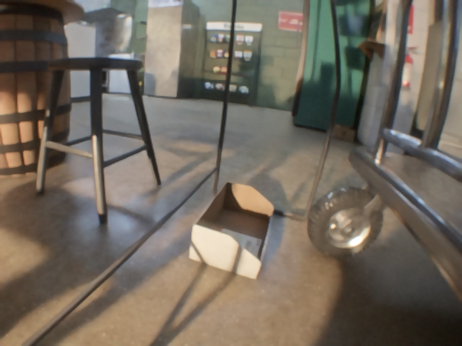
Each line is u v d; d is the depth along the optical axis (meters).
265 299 0.421
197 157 1.229
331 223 0.520
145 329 0.351
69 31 2.811
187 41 4.157
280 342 0.326
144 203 0.760
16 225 0.575
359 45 1.804
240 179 0.994
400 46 0.354
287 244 0.591
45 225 0.596
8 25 0.632
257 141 1.662
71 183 0.851
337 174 1.132
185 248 0.567
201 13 4.269
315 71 2.242
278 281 0.466
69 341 0.307
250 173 1.066
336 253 0.517
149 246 0.565
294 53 3.814
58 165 1.006
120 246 0.555
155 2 3.825
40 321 0.330
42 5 0.711
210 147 1.422
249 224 0.673
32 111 0.786
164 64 4.178
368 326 0.326
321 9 1.974
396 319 0.324
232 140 1.628
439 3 1.204
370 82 1.886
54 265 0.465
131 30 5.036
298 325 0.356
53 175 0.904
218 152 0.760
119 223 0.645
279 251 0.564
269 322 0.368
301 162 1.278
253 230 0.645
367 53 1.834
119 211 0.703
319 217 0.505
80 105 3.011
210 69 4.605
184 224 0.665
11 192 0.739
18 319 0.321
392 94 0.397
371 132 1.801
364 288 0.421
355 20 1.853
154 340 0.332
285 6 3.567
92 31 3.176
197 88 4.858
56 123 0.913
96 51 5.635
